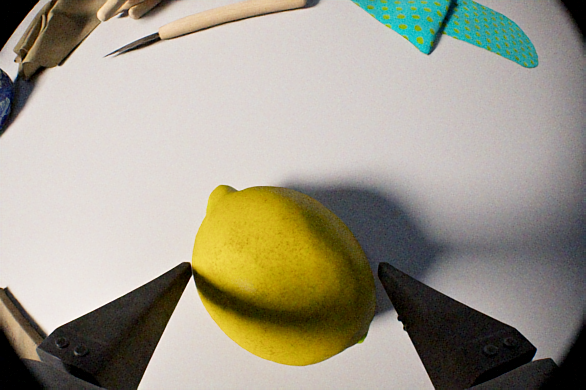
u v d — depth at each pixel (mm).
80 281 163
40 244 169
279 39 217
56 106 205
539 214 176
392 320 160
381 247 173
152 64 212
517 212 177
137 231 175
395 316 160
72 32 221
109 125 197
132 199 181
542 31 245
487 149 191
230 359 153
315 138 192
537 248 169
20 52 206
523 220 175
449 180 184
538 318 152
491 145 192
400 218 178
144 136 194
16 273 160
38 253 167
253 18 225
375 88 204
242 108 199
